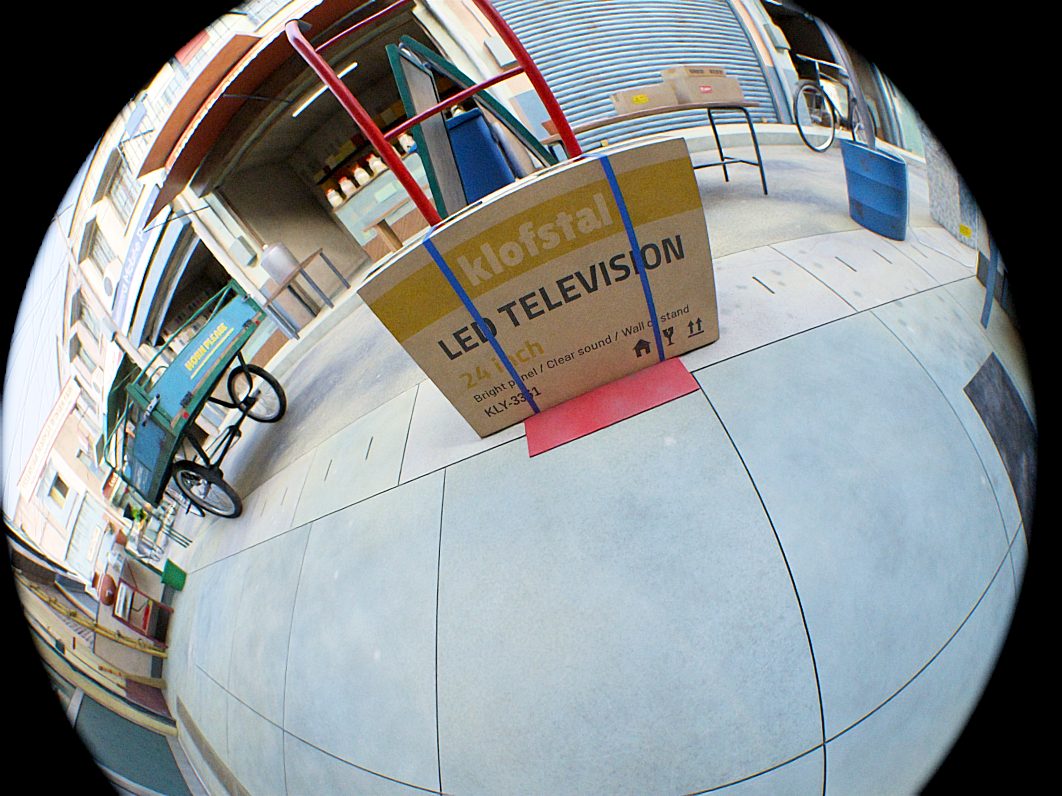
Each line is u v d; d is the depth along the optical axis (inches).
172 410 31.09
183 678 35.80
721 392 20.00
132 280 66.57
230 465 90.73
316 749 16.99
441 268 16.93
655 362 23.73
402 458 32.92
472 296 18.62
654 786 9.31
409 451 32.93
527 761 12.68
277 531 39.61
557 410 25.97
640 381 23.66
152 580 63.06
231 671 27.92
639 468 20.12
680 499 17.68
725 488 16.59
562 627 16.75
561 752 12.41
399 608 22.39
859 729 4.94
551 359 22.88
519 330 20.85
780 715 8.48
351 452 39.56
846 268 18.60
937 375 9.06
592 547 18.72
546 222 15.45
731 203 34.96
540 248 16.66
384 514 29.28
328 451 43.78
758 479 15.74
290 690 21.93
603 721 12.68
